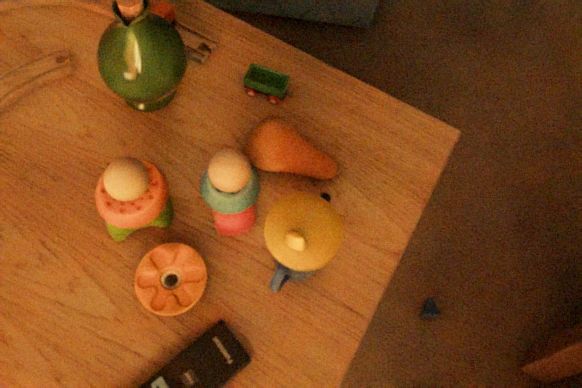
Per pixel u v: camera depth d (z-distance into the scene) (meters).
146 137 0.818
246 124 0.835
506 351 1.117
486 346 1.120
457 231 1.231
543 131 1.362
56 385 0.659
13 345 0.678
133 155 0.803
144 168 0.672
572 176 1.308
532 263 1.204
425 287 1.169
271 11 1.469
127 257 0.732
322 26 1.491
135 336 0.687
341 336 0.697
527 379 1.095
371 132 0.837
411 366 1.096
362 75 1.420
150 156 0.803
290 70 0.885
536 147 1.340
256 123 0.836
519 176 1.301
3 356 0.672
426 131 0.842
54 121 0.824
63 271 0.721
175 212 0.764
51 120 0.825
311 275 0.715
